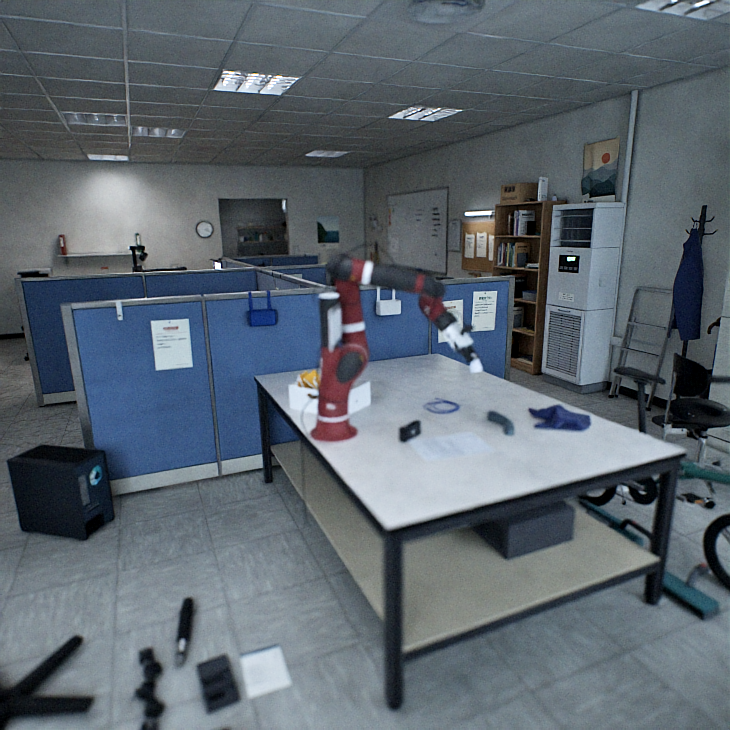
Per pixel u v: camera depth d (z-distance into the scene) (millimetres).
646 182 4558
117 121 5383
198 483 3438
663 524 2159
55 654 1980
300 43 3216
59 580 2503
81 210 8313
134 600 2357
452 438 2257
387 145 7292
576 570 2127
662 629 2130
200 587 2434
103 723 1769
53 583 2482
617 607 2257
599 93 4599
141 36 3050
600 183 4967
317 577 2488
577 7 2762
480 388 2943
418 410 2610
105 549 2741
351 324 2347
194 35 3050
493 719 1756
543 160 5647
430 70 3825
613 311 4996
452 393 2865
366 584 2067
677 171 4290
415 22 2891
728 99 3868
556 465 1987
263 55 3425
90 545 2778
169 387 3233
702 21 2976
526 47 3370
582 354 4976
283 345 3452
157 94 4345
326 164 9317
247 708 1814
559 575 2098
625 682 1888
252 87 4348
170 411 3268
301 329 3475
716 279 4103
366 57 3504
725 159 3937
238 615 2253
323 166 9600
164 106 4770
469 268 7116
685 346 4139
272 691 1879
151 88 4159
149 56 3401
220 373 3334
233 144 6956
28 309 4783
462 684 1893
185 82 4012
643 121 4516
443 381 3090
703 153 4081
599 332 4985
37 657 2050
